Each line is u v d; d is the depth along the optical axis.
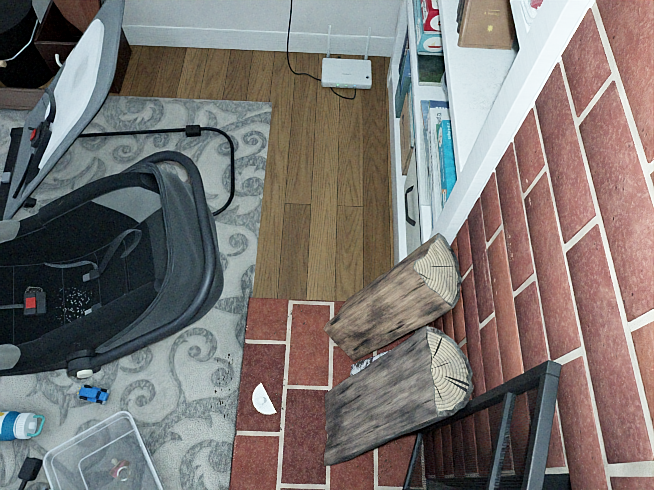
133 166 1.148
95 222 1.225
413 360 0.790
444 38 0.939
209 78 1.765
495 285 0.665
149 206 1.201
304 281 1.435
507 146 0.644
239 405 1.083
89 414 1.242
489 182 0.705
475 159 0.710
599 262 0.419
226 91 1.741
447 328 0.901
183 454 1.210
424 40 1.236
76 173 1.557
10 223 1.187
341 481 1.023
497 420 0.636
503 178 0.651
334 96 1.749
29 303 1.218
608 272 0.408
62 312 1.257
